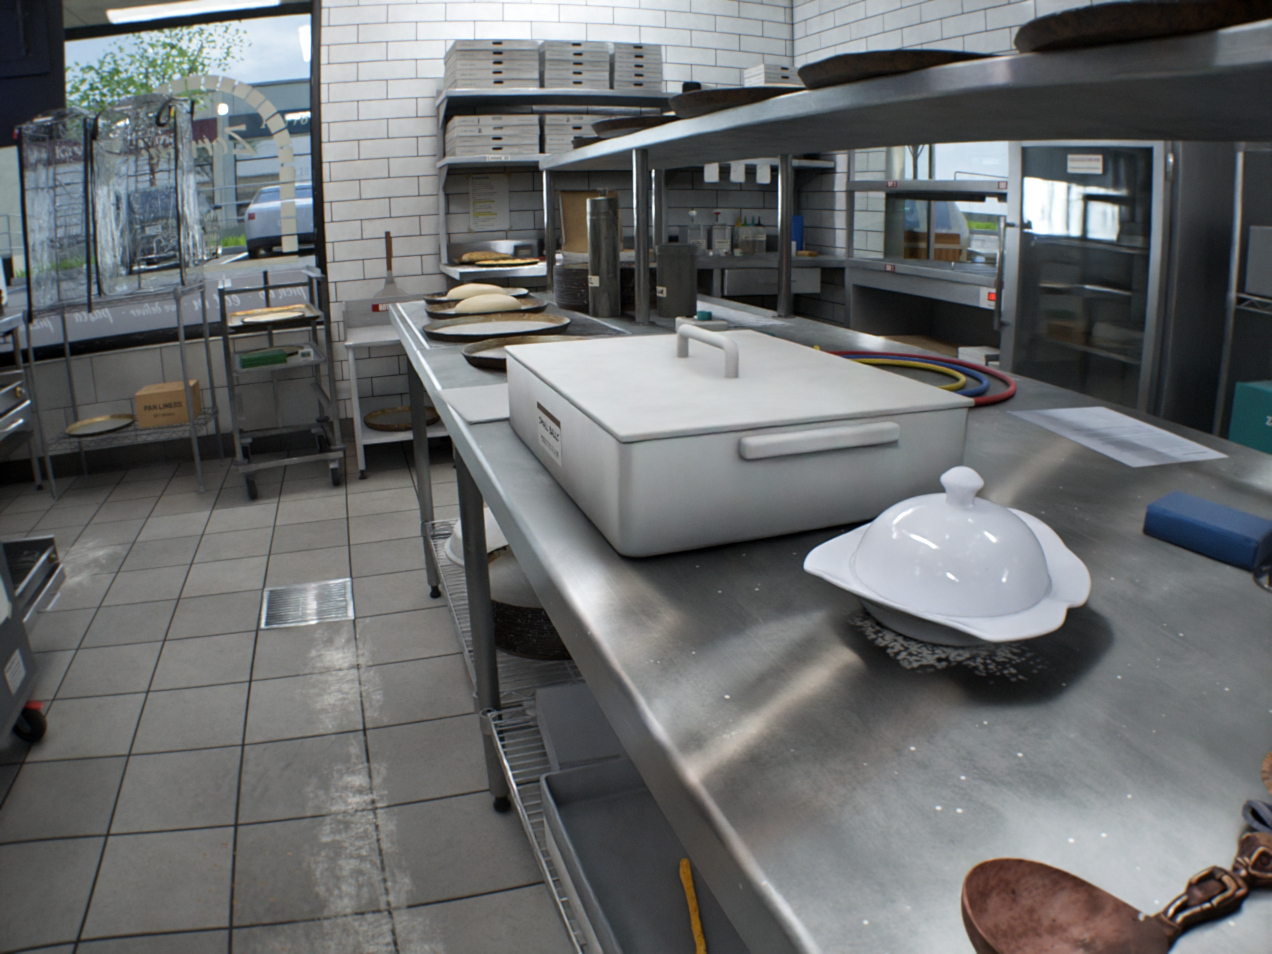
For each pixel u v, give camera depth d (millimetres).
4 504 3318
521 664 2148
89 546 2857
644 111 4313
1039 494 686
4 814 1386
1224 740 331
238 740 1762
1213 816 283
